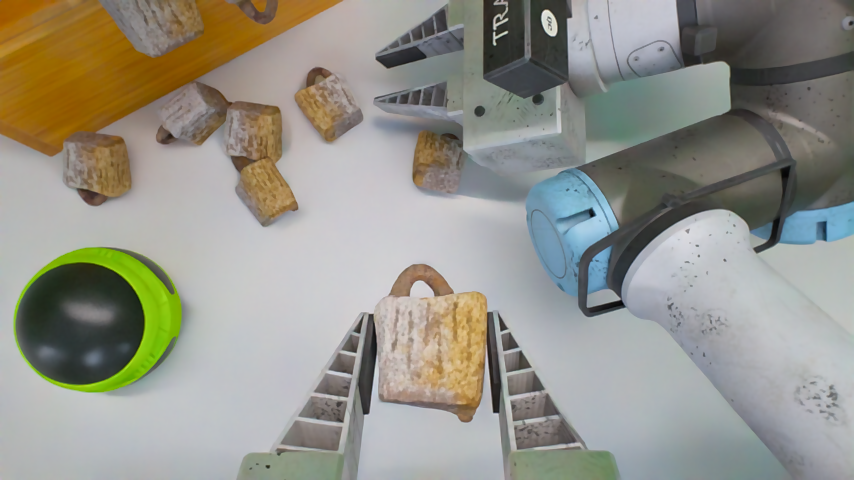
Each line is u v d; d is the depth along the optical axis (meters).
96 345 0.304
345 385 0.170
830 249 0.434
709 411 0.413
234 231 0.399
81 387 0.317
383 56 0.373
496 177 0.419
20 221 0.388
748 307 0.206
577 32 0.281
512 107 0.296
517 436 0.152
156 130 0.402
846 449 0.171
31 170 0.392
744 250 0.226
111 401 0.380
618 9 0.273
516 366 0.178
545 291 0.412
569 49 0.286
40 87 0.325
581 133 0.321
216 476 0.380
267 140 0.380
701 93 0.440
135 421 0.379
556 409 0.154
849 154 0.265
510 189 0.419
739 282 0.213
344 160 0.411
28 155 0.393
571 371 0.407
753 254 0.226
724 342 0.207
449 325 0.181
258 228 0.400
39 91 0.327
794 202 0.271
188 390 0.384
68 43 0.306
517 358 0.176
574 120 0.308
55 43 0.300
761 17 0.251
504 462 0.160
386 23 0.425
